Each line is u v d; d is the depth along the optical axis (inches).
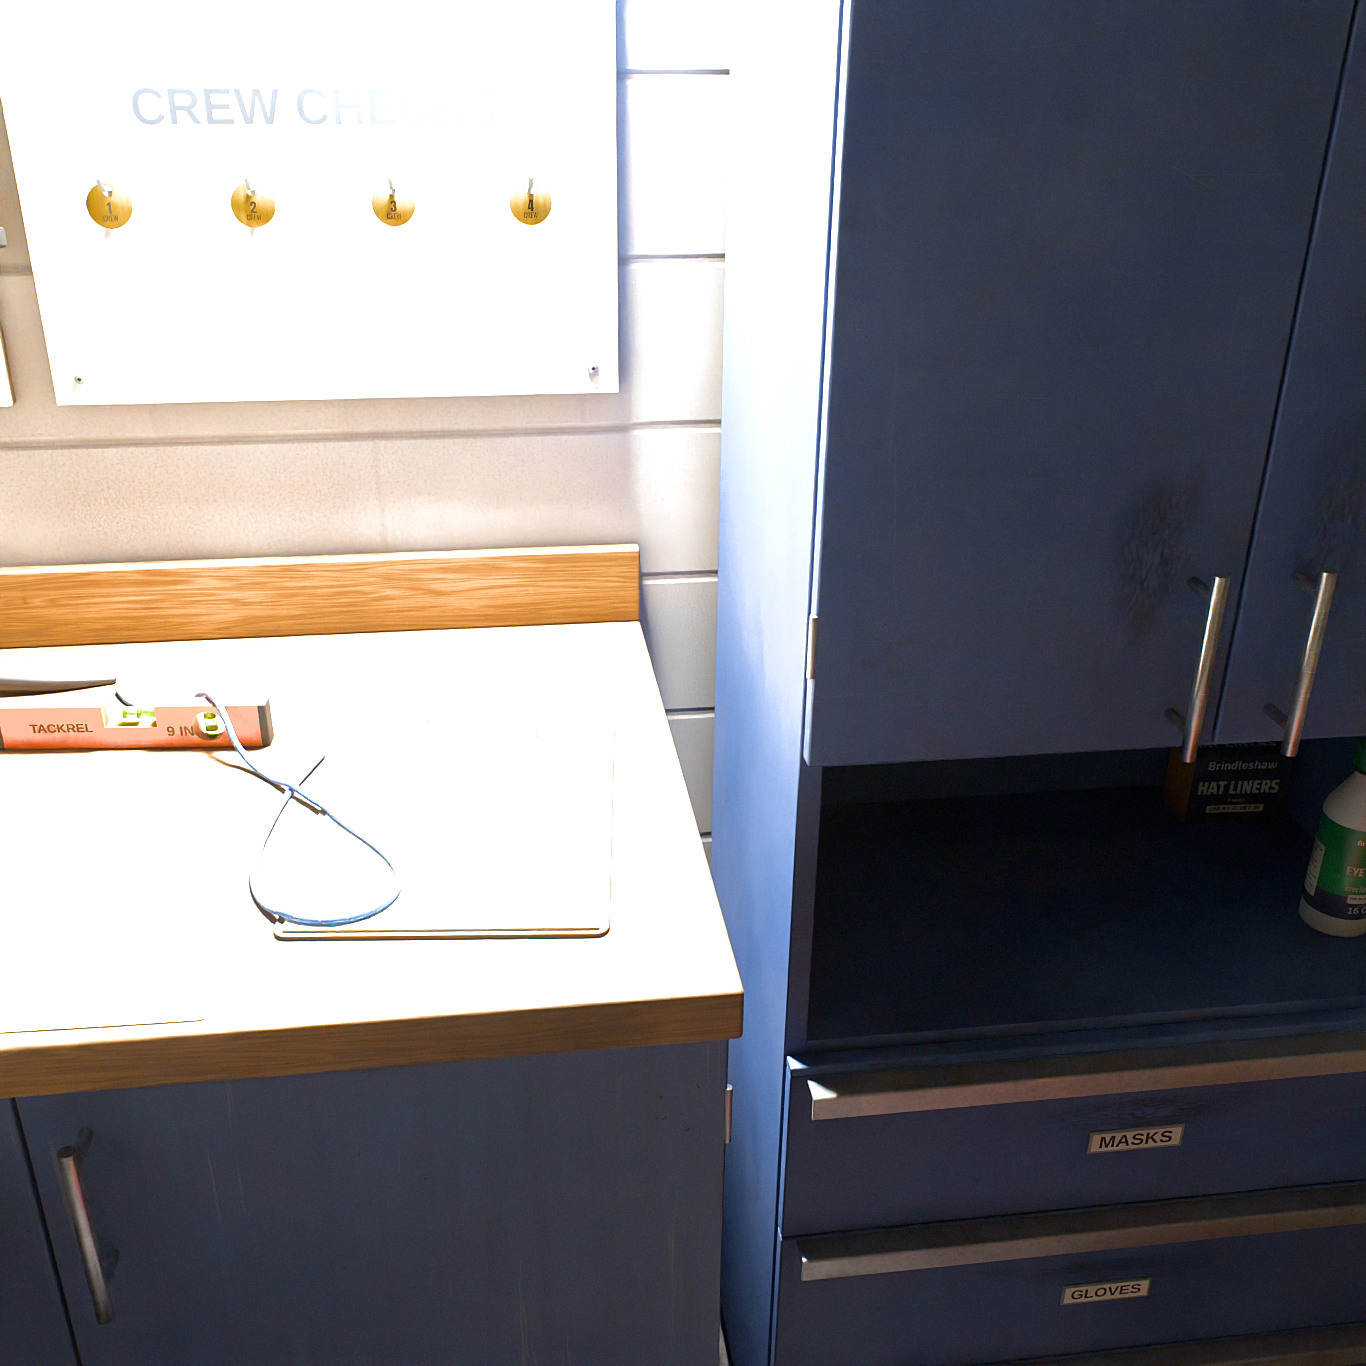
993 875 57.31
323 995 35.61
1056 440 38.91
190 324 50.38
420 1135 38.51
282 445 53.47
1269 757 59.79
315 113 47.98
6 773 45.78
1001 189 35.78
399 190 48.55
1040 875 57.34
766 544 46.62
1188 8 34.50
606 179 50.15
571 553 56.05
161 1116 37.08
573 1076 38.33
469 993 35.73
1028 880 57.00
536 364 52.63
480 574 55.91
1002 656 41.62
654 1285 42.17
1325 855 52.78
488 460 54.78
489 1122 38.63
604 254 51.25
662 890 40.00
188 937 37.70
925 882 56.80
